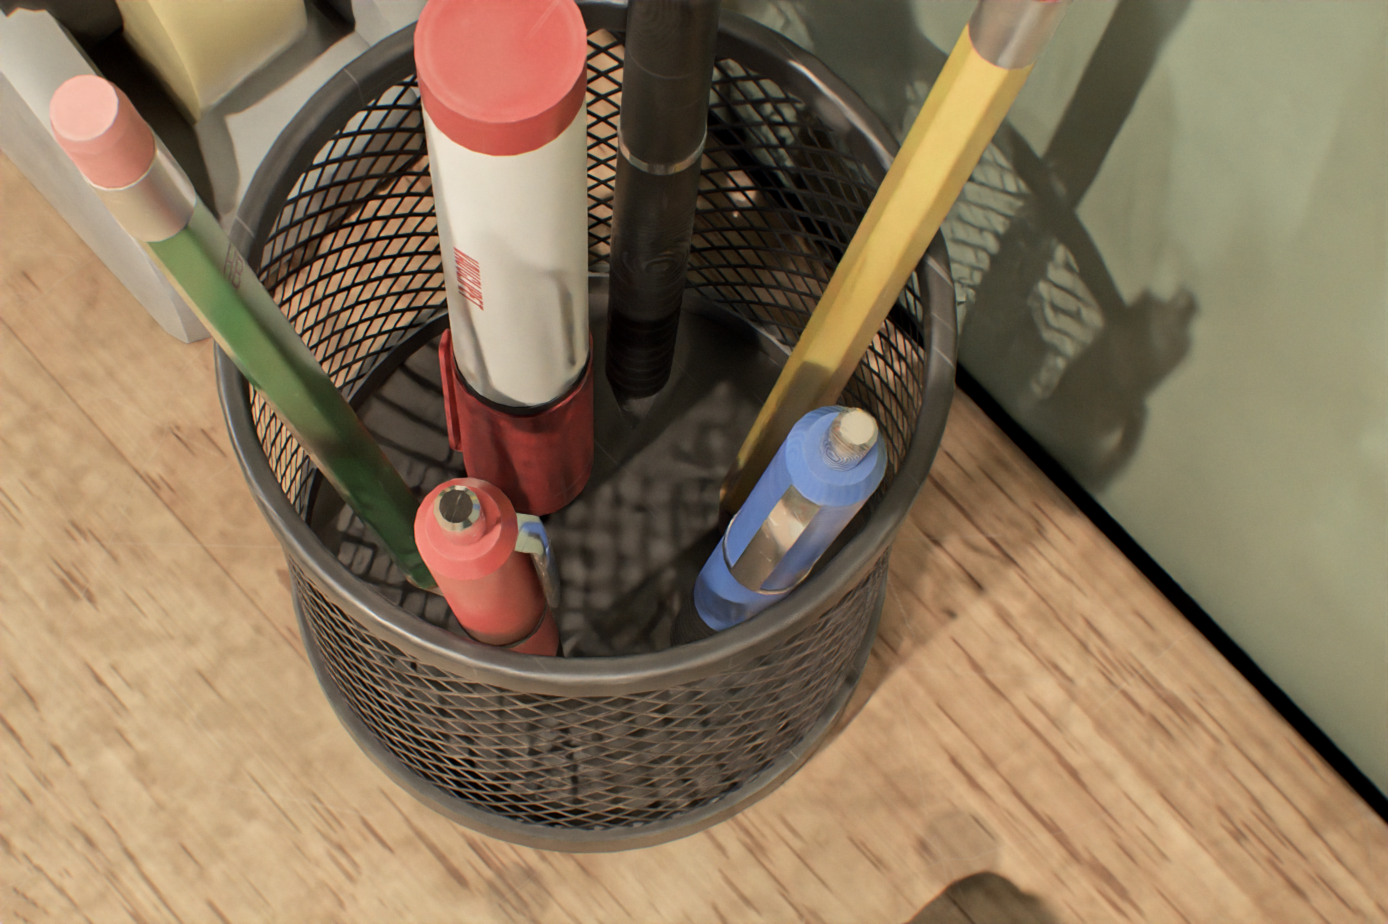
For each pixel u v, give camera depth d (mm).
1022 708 429
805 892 422
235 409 339
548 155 316
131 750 428
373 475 369
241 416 339
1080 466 441
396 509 383
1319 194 325
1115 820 425
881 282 341
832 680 428
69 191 424
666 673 331
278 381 331
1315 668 421
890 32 388
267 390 332
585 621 430
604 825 422
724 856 423
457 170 320
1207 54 324
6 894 422
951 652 432
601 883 422
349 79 351
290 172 351
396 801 426
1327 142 316
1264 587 415
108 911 422
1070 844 424
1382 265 325
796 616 332
